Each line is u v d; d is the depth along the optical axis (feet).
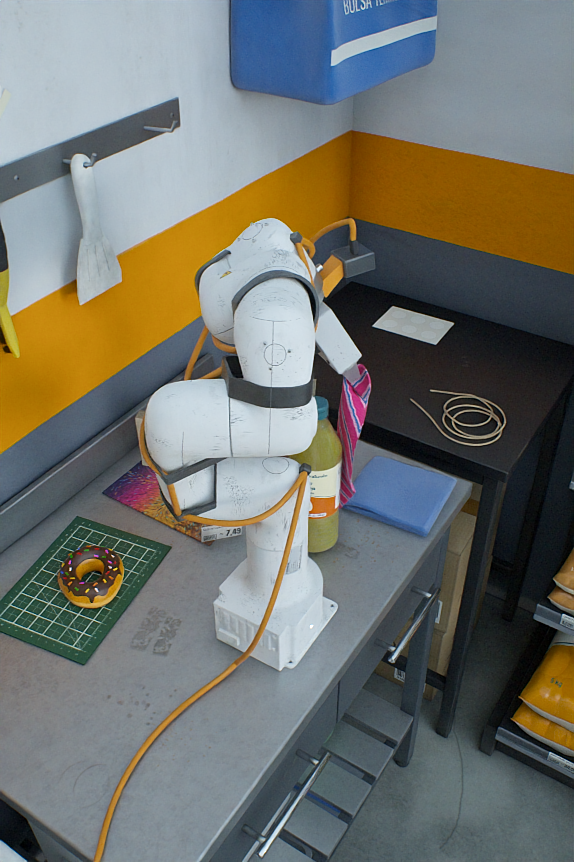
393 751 5.629
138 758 3.247
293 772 3.770
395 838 5.775
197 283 3.165
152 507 4.421
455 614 6.207
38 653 3.679
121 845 2.991
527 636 7.175
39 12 3.356
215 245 4.955
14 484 4.176
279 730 3.367
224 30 4.364
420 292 6.281
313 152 5.544
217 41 4.347
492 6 4.922
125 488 4.545
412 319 6.004
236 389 2.608
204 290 2.979
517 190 5.438
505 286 5.854
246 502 3.227
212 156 4.643
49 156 3.644
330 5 3.987
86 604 3.815
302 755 3.679
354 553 4.158
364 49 4.417
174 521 4.335
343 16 4.226
